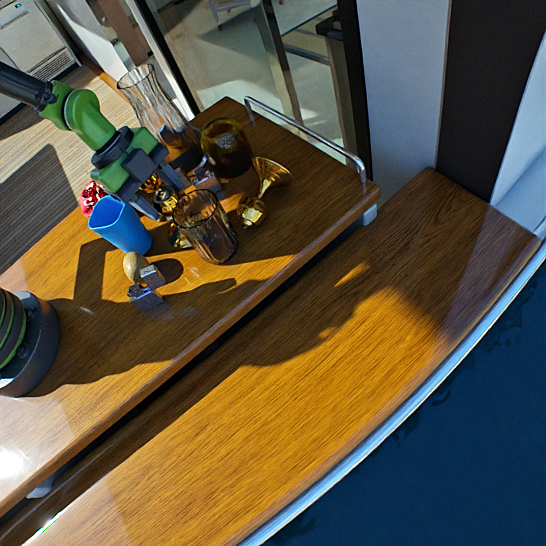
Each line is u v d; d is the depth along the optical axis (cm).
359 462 83.4
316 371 47.3
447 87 45.6
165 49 137.3
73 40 381.2
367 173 79.8
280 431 44.4
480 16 34.6
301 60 235.8
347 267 54.1
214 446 45.3
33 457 44.3
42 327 50.6
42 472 43.1
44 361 50.3
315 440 42.7
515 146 45.3
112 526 42.3
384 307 49.3
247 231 54.9
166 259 56.4
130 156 43.5
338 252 55.9
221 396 48.8
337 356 47.6
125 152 43.0
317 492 81.2
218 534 39.1
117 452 47.9
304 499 80.8
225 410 47.6
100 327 53.1
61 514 44.7
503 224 50.4
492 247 49.1
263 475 41.9
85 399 47.2
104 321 53.4
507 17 32.4
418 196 57.2
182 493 42.9
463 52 39.5
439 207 55.1
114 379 47.7
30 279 63.9
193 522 40.6
